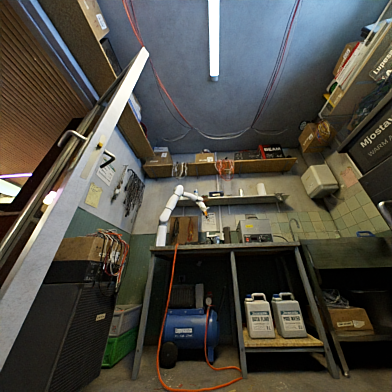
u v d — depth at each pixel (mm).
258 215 2073
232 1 1259
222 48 1514
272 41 1478
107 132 682
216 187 2350
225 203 2144
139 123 1994
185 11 1300
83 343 889
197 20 1347
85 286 925
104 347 1053
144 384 908
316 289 1153
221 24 1372
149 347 1412
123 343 1246
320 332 1022
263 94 1903
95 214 1432
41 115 1756
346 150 465
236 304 1125
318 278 1405
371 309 1227
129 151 2086
